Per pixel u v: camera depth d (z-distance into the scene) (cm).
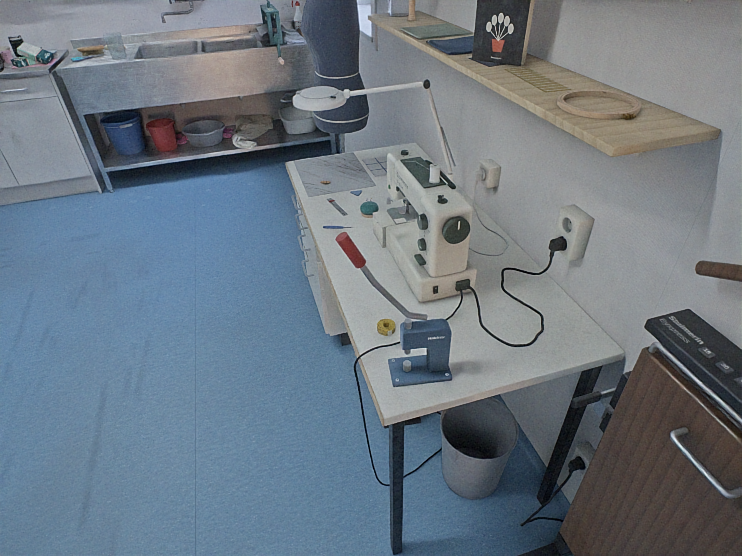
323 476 170.8
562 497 157.3
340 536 154.1
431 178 124.9
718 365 79.5
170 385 206.9
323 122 220.8
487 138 158.1
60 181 350.2
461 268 126.4
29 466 178.0
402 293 134.5
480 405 164.1
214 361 217.3
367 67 274.5
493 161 156.4
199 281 266.0
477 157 167.5
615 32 98.5
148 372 213.3
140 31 353.8
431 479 168.5
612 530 114.6
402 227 146.7
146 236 306.3
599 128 82.7
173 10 352.2
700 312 92.3
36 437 188.1
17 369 217.5
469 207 116.0
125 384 208.2
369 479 169.3
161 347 225.6
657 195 96.5
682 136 78.9
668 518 95.5
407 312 98.9
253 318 239.8
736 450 77.3
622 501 108.7
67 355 223.5
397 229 145.9
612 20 98.6
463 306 129.2
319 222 167.3
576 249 120.3
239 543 153.5
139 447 182.9
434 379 107.8
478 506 160.3
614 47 99.5
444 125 188.7
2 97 304.8
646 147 78.0
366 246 154.2
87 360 220.5
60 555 152.4
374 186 188.0
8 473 176.0
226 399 199.8
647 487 99.6
